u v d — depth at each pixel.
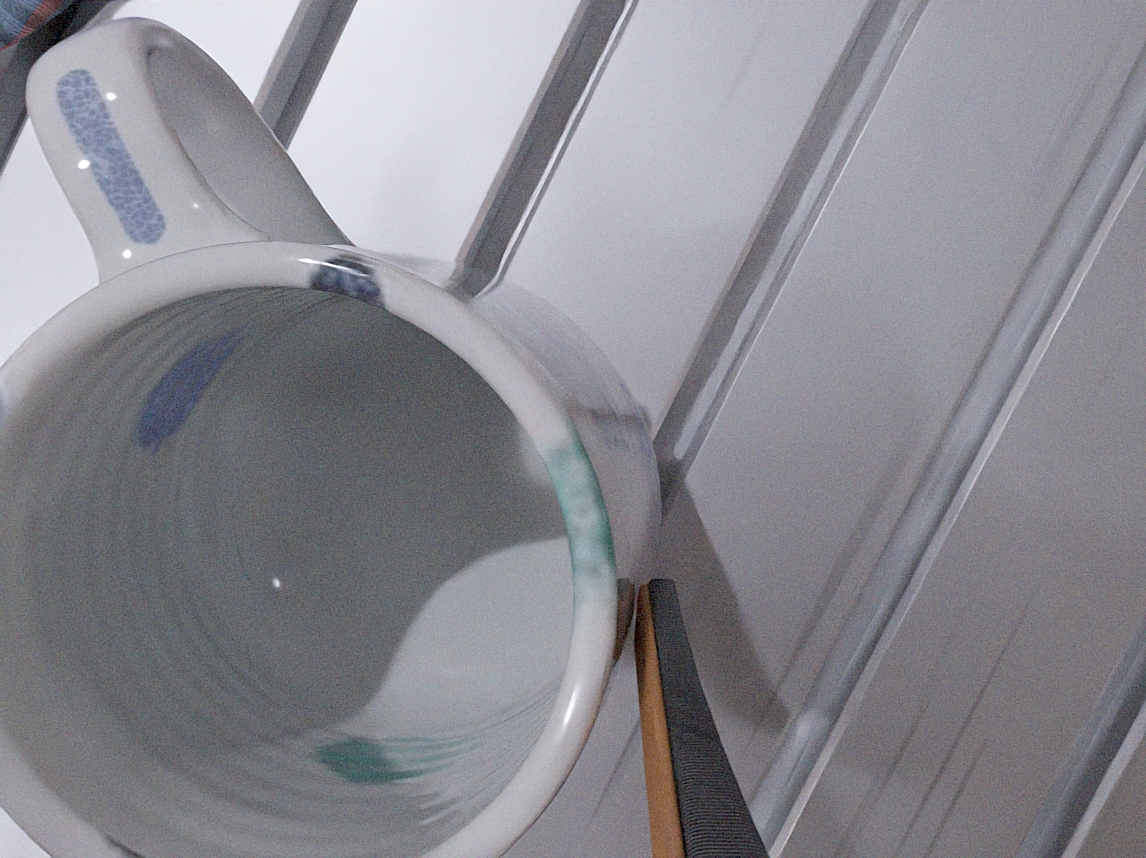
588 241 0.188
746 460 0.187
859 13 0.184
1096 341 0.183
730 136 0.186
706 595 0.189
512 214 0.200
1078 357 0.184
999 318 0.184
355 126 0.189
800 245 0.186
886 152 0.184
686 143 0.186
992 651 0.186
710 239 0.186
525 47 0.187
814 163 0.197
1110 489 0.184
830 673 0.200
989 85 0.183
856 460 0.186
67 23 0.204
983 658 0.186
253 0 0.189
